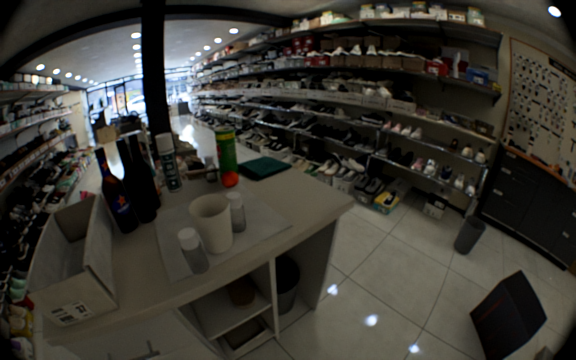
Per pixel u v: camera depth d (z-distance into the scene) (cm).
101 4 85.0
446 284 94.7
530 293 34.4
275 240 41.6
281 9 238.9
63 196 164.8
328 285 108.7
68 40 95.2
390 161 178.4
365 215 170.5
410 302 90.1
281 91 304.8
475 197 115.9
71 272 24.0
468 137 137.3
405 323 78.8
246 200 54.7
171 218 46.2
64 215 29.4
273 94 323.2
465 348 50.7
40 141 155.5
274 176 69.1
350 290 104.3
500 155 121.6
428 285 97.9
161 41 154.6
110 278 24.0
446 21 100.2
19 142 108.6
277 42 321.5
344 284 108.6
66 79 260.7
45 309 10.0
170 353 33.3
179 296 27.8
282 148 282.5
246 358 68.7
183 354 36.7
